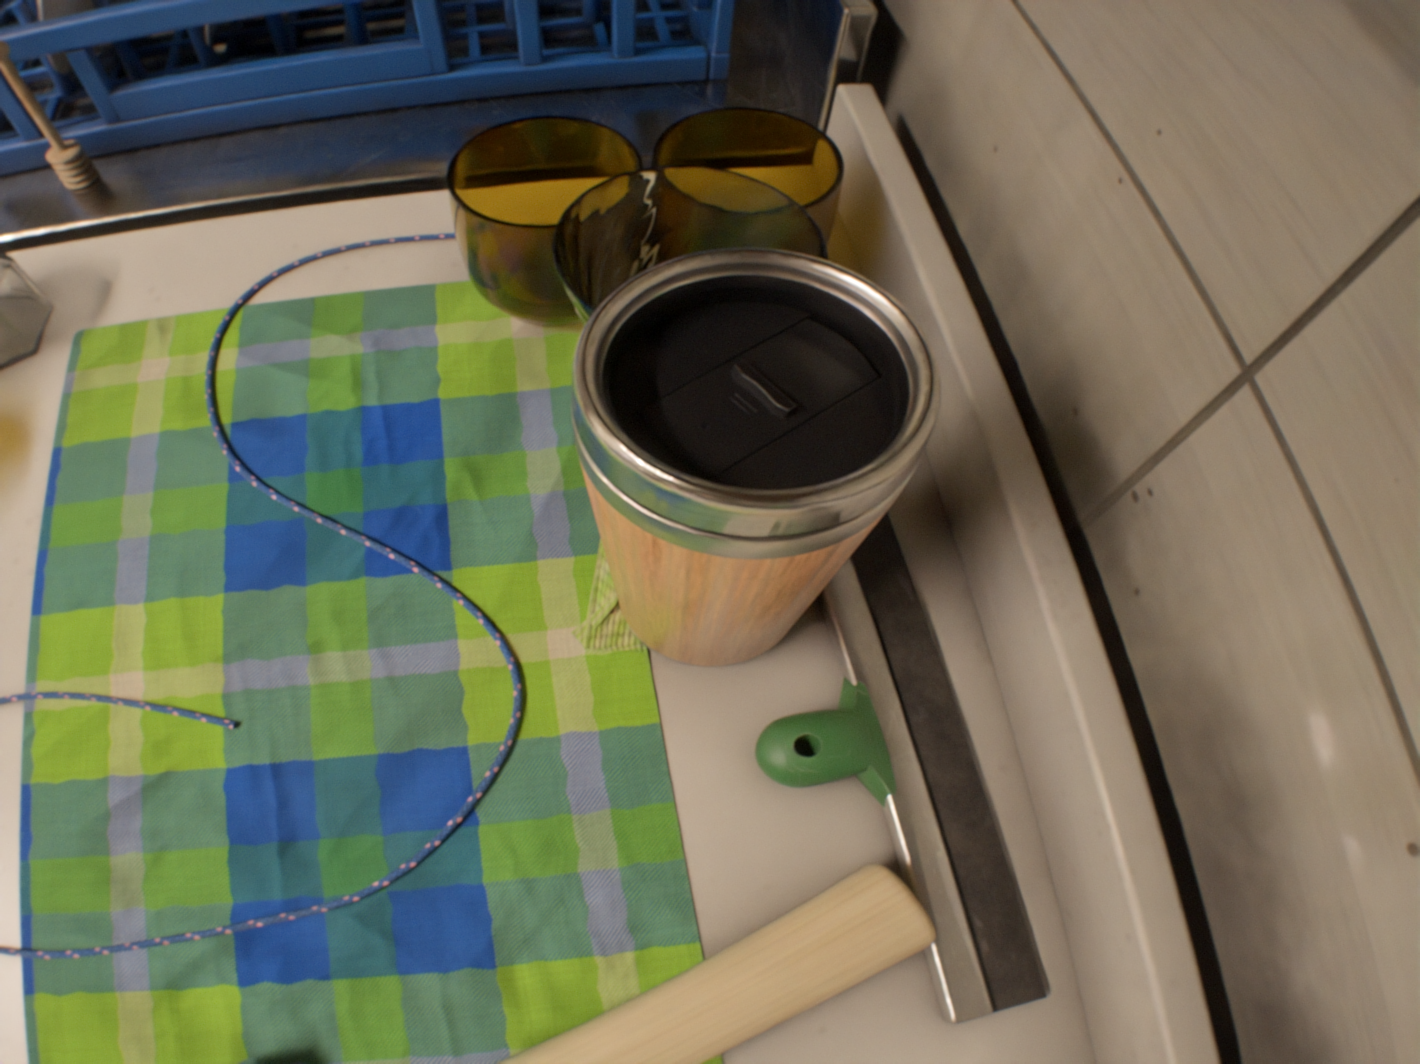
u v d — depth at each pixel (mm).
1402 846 206
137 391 409
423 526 385
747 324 241
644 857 333
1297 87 202
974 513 367
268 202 471
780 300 242
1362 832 221
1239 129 228
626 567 276
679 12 530
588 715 355
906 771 341
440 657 362
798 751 353
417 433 404
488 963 314
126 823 326
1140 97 267
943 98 409
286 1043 296
